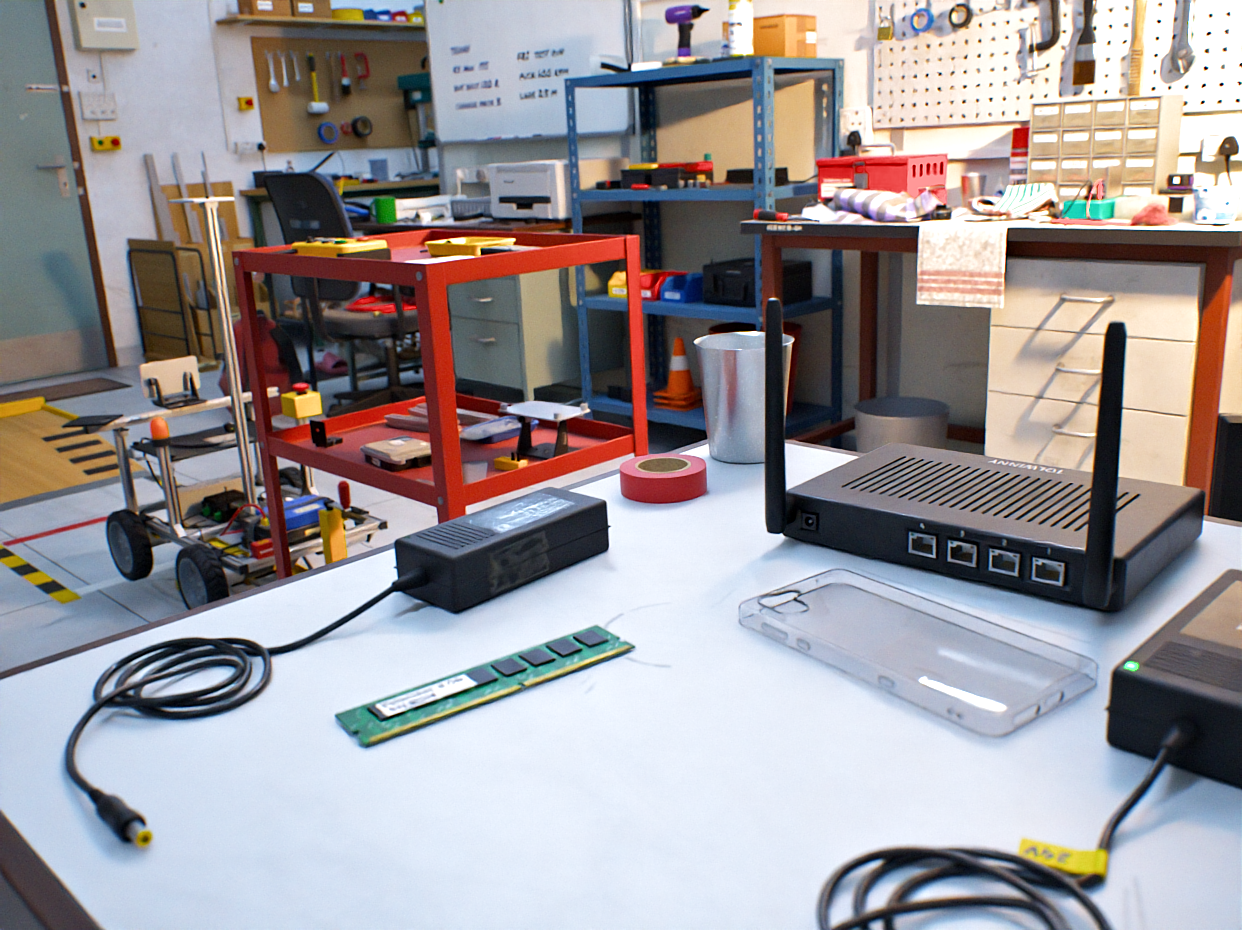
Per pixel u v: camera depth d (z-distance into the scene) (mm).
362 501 3336
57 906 356
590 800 398
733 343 830
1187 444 2299
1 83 5222
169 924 345
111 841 389
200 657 530
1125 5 2686
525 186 3774
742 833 375
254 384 1958
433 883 358
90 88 5498
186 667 510
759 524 672
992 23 2943
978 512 584
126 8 5465
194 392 2771
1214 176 2651
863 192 2733
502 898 349
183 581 2379
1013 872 344
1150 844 359
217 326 5774
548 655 505
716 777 409
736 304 3377
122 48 5482
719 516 690
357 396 4378
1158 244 2199
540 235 1957
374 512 3228
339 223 3791
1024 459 2543
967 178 2976
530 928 335
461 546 570
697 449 841
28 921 362
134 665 517
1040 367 2466
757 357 767
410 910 345
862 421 2936
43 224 5448
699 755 424
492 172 3879
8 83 5243
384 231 4723
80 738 460
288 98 6217
